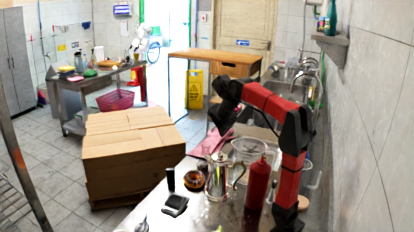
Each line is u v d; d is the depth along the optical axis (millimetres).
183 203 930
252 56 2874
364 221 426
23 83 3387
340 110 1105
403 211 275
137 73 4939
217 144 1378
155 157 1965
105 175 1833
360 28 839
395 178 337
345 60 1171
